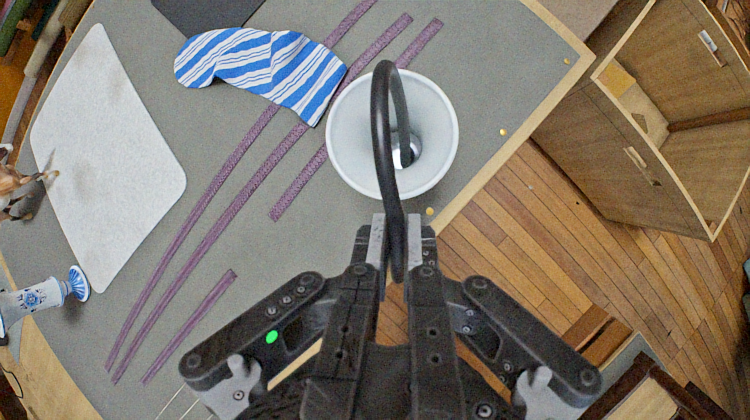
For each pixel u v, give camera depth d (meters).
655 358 0.842
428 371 0.084
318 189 0.371
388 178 0.131
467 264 1.235
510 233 1.206
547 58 0.327
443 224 0.364
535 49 0.328
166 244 0.404
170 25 0.379
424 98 0.181
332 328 0.097
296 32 0.328
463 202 0.359
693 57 0.661
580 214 1.165
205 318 0.405
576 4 0.460
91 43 0.397
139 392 0.440
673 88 0.844
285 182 0.375
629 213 0.873
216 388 0.091
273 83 0.353
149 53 0.386
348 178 0.179
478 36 0.335
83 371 0.461
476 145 0.346
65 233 0.431
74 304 0.445
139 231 0.406
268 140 0.374
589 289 1.181
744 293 1.057
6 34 0.764
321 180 0.370
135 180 0.400
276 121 0.371
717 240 1.075
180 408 0.429
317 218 0.374
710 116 0.746
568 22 0.466
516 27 0.328
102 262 0.422
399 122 0.198
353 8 0.349
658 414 0.777
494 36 0.333
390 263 0.167
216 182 0.385
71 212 0.425
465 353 1.265
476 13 0.332
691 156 0.790
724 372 1.095
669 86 0.856
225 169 0.382
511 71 0.334
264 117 0.370
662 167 0.561
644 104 1.008
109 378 0.449
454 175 0.352
